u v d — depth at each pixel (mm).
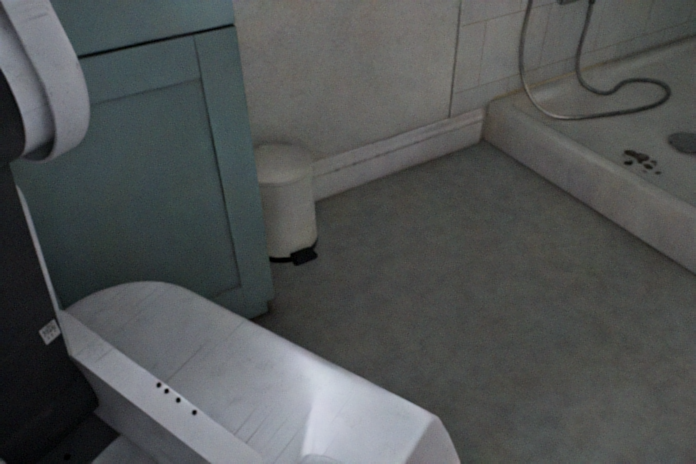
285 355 732
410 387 1137
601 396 1111
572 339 1222
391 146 1673
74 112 417
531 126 1662
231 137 935
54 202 849
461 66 1651
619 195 1482
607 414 1081
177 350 742
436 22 1529
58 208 857
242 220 1040
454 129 1770
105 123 824
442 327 1256
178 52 816
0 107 379
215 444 606
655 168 1522
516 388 1130
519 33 1699
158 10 772
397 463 616
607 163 1495
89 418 850
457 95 1706
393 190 1664
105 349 668
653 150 1592
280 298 1336
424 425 650
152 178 910
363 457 622
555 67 1866
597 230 1502
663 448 1025
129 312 796
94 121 815
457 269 1399
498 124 1793
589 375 1150
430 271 1396
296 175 1293
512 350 1203
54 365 608
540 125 1658
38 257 504
